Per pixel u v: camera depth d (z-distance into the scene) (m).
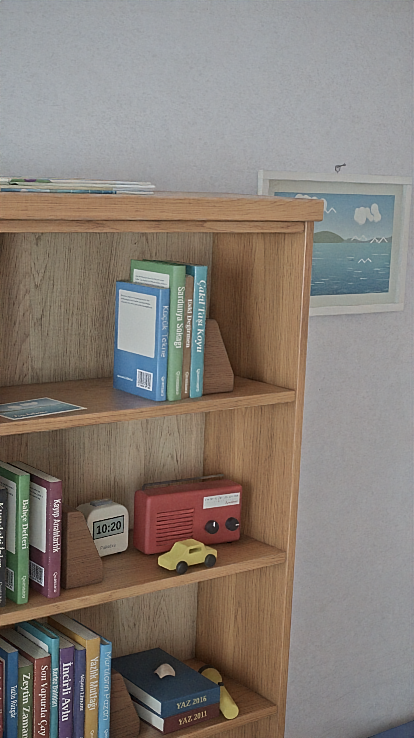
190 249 2.294
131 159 2.202
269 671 2.280
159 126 2.229
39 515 1.930
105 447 2.245
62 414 1.875
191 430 2.369
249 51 2.331
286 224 2.082
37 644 1.998
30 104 2.055
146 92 2.198
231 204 1.979
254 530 2.285
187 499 2.175
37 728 1.963
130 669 2.248
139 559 2.137
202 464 2.401
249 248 2.236
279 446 2.208
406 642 2.934
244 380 2.244
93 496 2.247
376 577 2.823
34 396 2.007
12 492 1.881
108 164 2.173
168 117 2.238
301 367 2.156
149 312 2.007
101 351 2.204
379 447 2.754
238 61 2.319
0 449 2.105
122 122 2.177
